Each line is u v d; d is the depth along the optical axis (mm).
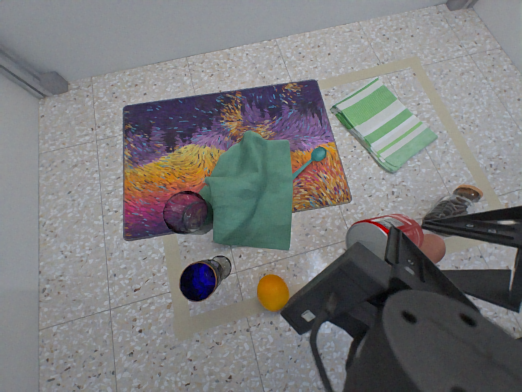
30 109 497
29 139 475
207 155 488
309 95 533
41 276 419
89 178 474
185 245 437
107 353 385
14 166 428
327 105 529
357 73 556
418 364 75
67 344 388
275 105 525
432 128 514
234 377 377
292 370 380
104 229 444
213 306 407
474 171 485
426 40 588
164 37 504
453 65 566
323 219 453
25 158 454
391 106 518
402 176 481
